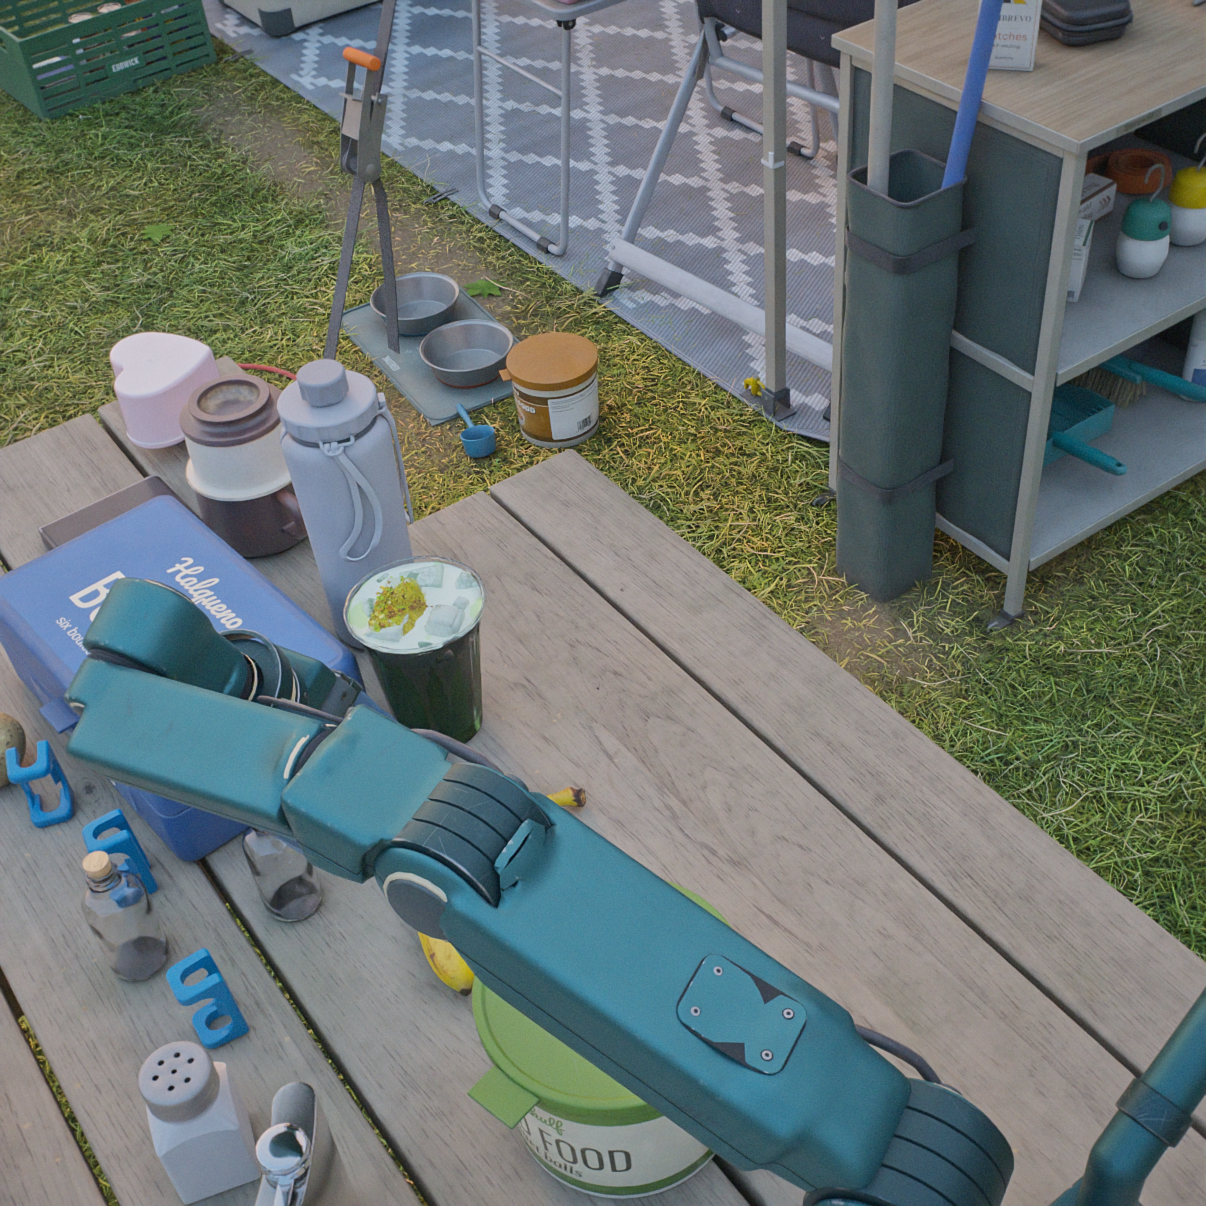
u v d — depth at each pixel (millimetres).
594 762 1106
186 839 1044
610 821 1065
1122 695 2102
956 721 2104
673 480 2535
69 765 1141
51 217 3371
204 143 3567
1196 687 2116
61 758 1147
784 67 2236
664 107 3529
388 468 1110
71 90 3743
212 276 3132
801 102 3496
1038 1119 1203
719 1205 859
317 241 3191
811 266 2980
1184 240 2137
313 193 3359
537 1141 853
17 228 3327
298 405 1079
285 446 1088
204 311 3025
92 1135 919
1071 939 1320
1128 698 2111
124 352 1406
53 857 1078
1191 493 2414
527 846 622
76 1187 896
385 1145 1710
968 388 2091
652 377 2750
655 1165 839
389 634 1039
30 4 3889
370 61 1726
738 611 1649
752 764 1491
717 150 3357
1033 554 2173
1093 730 2074
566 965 608
